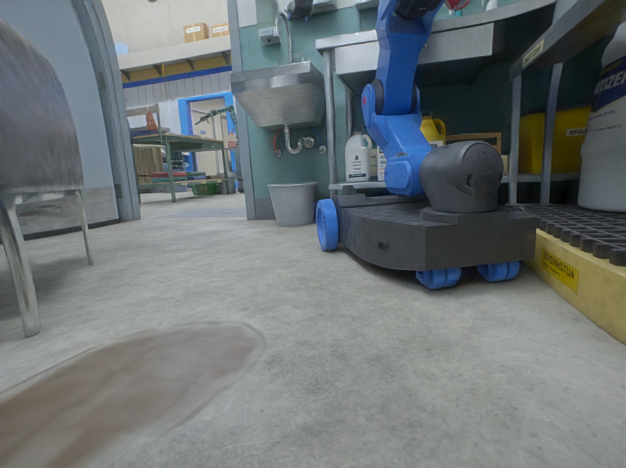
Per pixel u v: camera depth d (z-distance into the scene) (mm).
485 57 1325
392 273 971
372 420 410
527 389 449
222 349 598
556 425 394
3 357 639
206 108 9386
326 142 2062
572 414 412
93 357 592
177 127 7995
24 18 2042
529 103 1736
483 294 782
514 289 801
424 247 762
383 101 1166
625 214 939
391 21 1074
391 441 376
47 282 1075
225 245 1495
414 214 950
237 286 933
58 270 1217
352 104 1979
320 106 1873
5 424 472
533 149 1394
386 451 363
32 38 2046
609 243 639
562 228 810
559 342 559
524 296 755
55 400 492
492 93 1773
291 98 1723
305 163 2123
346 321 680
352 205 1210
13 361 618
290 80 1651
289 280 957
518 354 530
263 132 2160
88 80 2274
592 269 613
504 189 1845
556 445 371
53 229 2043
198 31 7087
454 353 546
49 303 883
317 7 1878
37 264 1333
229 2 2049
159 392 484
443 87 1832
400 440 376
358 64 1389
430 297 782
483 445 365
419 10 985
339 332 636
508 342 567
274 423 414
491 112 1792
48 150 882
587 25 882
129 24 7690
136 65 7614
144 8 7515
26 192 753
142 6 7519
